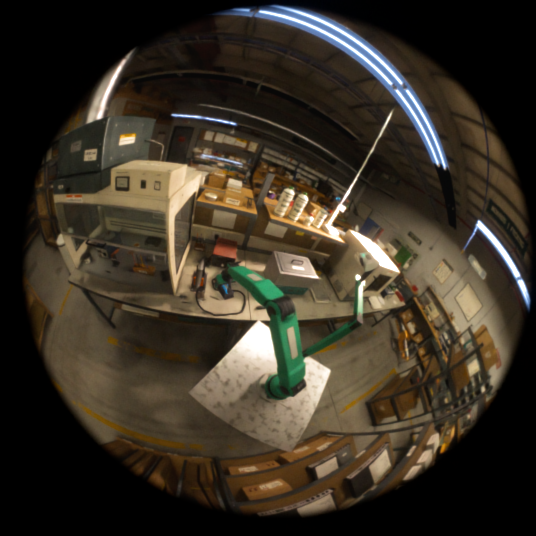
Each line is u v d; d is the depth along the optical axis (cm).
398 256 212.5
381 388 152.8
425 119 39.9
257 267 128.4
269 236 145.1
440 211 248.7
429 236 291.3
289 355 42.0
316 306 121.8
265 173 393.3
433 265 274.5
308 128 450.2
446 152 87.9
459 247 193.4
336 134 396.2
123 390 48.4
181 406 73.8
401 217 388.3
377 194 483.8
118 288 56.8
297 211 107.4
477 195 71.0
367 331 251.0
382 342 241.0
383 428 87.2
